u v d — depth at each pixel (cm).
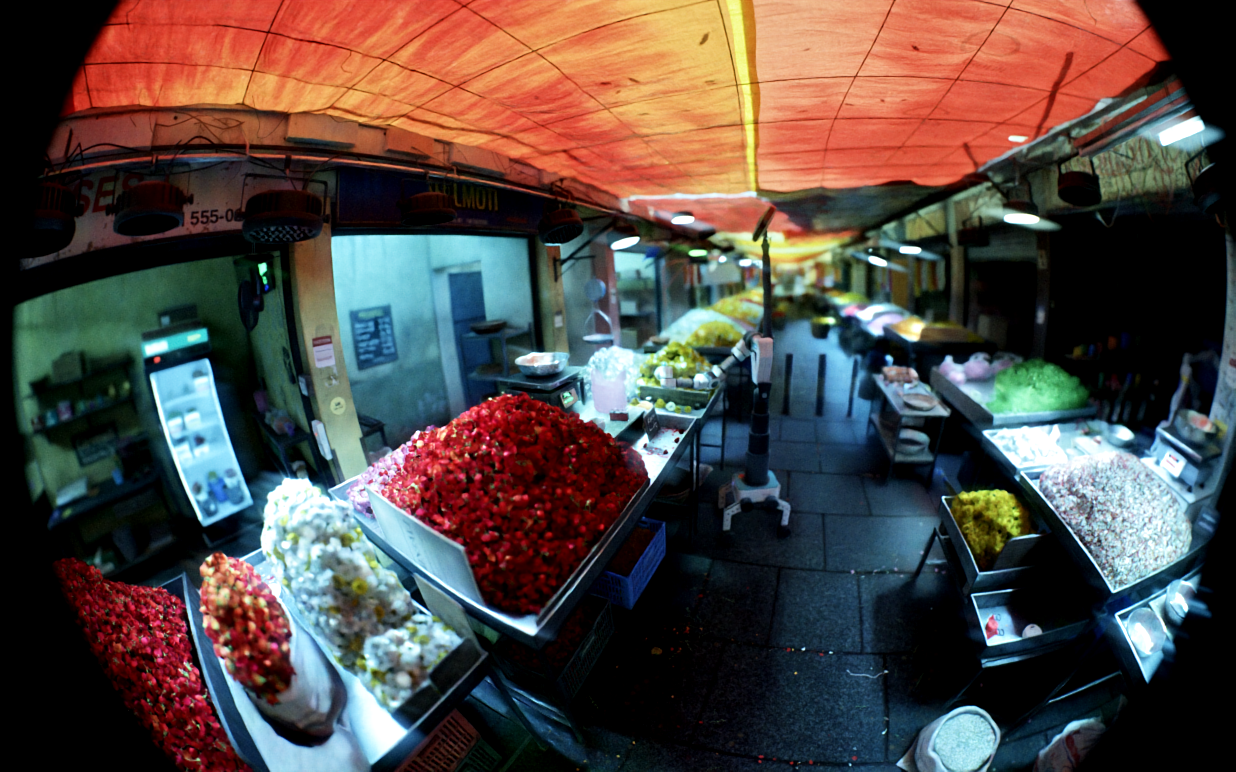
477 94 126.3
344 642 53.7
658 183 320.3
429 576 89.6
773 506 215.0
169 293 149.1
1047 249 171.1
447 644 67.2
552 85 123.2
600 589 178.2
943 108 111.0
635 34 92.1
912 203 361.4
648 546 191.5
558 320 354.4
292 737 27.4
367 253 327.0
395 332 369.7
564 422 137.7
